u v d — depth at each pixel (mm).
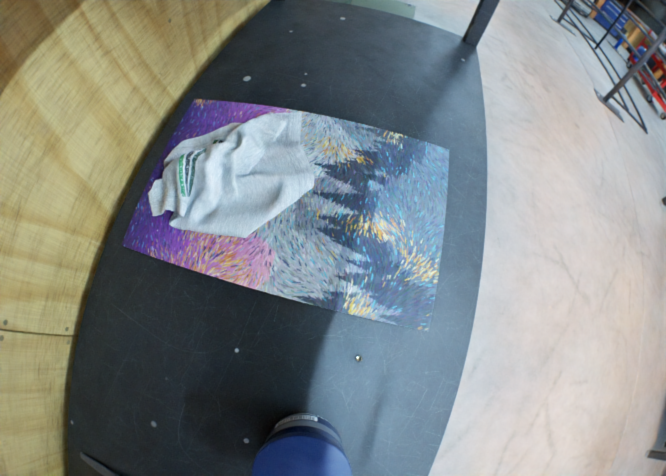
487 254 622
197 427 307
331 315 358
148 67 371
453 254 386
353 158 418
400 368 342
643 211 724
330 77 472
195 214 376
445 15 945
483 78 810
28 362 240
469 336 355
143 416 303
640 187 765
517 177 691
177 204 374
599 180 731
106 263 361
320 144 423
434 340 353
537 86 844
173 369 327
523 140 736
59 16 141
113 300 346
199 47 481
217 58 486
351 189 403
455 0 1027
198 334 343
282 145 397
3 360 185
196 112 438
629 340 561
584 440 473
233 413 317
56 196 279
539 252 631
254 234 380
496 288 600
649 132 975
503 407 521
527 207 666
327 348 346
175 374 325
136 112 396
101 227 402
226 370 332
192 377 326
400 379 338
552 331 573
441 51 523
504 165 699
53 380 297
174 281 360
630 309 593
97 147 336
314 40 507
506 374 543
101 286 350
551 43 1035
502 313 584
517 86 822
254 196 389
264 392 327
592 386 524
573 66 986
